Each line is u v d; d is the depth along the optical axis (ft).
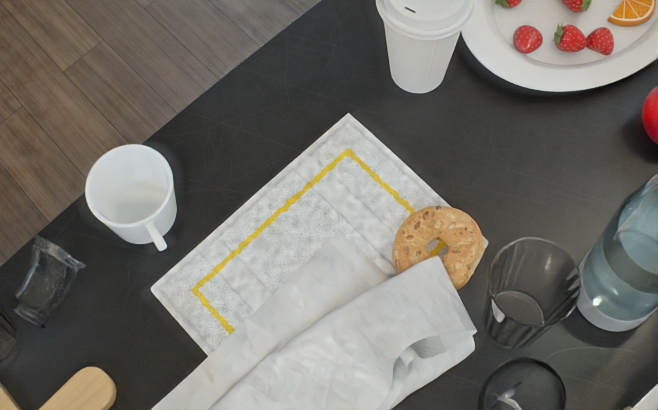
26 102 6.526
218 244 2.904
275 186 2.991
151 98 6.562
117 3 6.902
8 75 6.619
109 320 2.801
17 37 6.762
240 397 2.640
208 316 2.806
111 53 6.713
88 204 2.666
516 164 3.064
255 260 2.886
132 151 2.762
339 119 3.112
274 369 2.704
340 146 3.056
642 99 3.185
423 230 2.863
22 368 2.724
